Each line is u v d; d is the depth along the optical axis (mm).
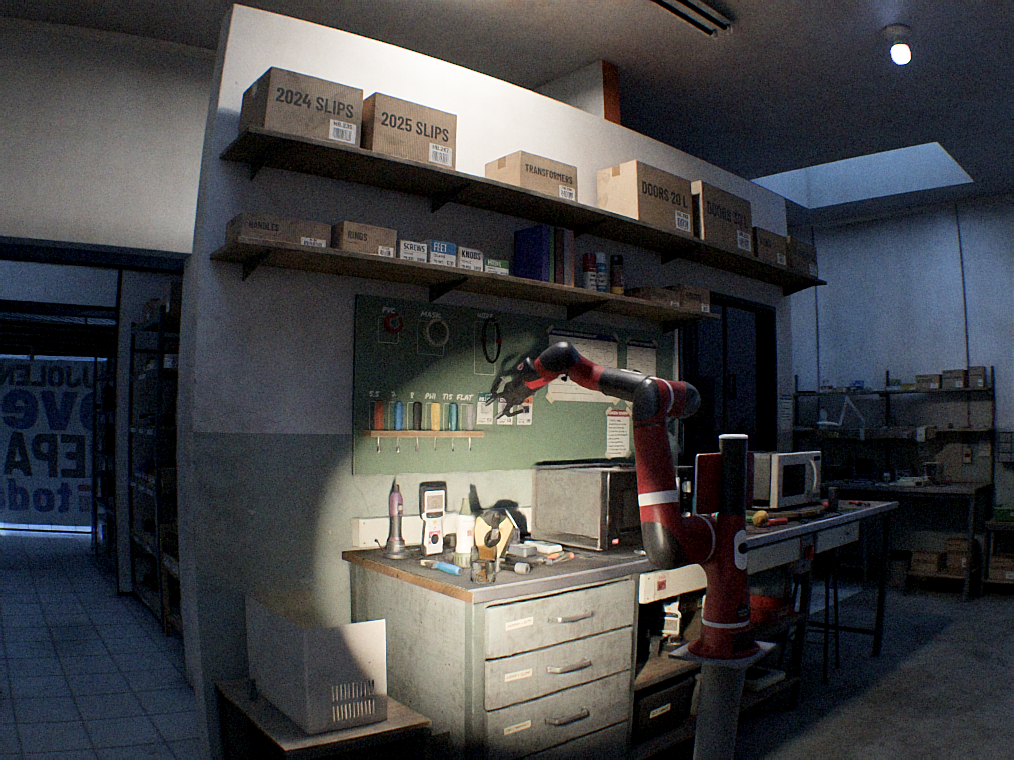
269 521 2368
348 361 2575
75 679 3155
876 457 5984
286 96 2150
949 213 5452
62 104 2946
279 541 2387
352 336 2587
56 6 2704
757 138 4584
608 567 2283
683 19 3030
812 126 4276
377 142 2354
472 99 2944
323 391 2511
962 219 5355
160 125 3275
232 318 2312
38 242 2961
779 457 3247
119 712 2856
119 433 5047
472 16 3219
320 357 2508
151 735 2676
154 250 3280
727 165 5163
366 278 2627
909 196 5420
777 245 3895
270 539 2367
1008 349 5036
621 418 3400
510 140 3064
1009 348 5028
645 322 3555
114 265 5032
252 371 2352
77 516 7379
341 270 2478
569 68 3761
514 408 3010
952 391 5333
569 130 3286
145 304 4974
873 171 5560
